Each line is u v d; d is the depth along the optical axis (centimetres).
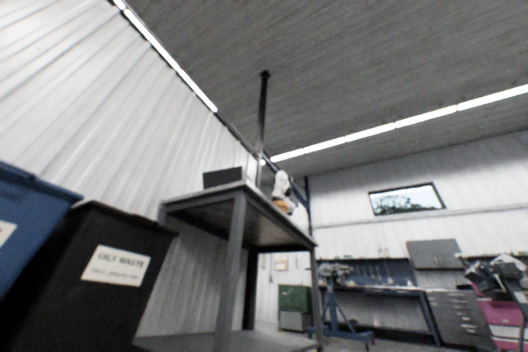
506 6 307.0
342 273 317.2
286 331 367.5
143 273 77.1
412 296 391.6
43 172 89.8
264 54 396.2
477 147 526.2
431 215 498.3
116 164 116.1
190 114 185.7
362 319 459.4
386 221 540.9
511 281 214.9
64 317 56.9
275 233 165.0
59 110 100.2
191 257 147.7
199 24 361.9
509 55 363.3
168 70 174.9
